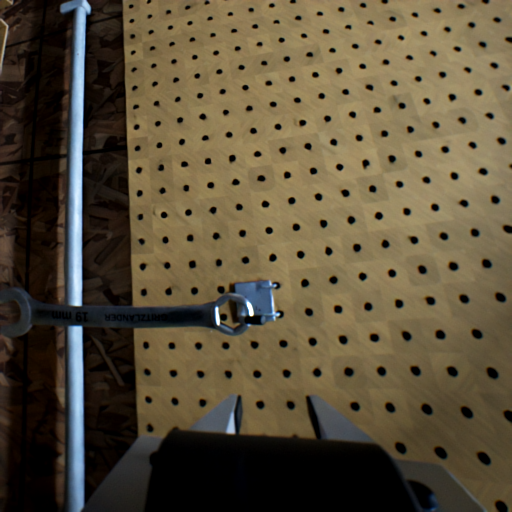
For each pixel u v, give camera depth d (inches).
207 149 14.68
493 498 7.96
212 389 11.09
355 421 9.41
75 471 11.27
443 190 11.00
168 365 11.88
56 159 18.16
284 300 11.52
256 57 15.52
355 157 12.53
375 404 9.41
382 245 11.87
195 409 10.98
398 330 9.95
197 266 13.00
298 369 10.49
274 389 10.48
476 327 9.29
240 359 11.21
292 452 2.07
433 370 9.26
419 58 12.97
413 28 13.50
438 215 10.78
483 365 8.93
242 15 16.58
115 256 15.21
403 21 13.76
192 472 2.02
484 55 12.09
